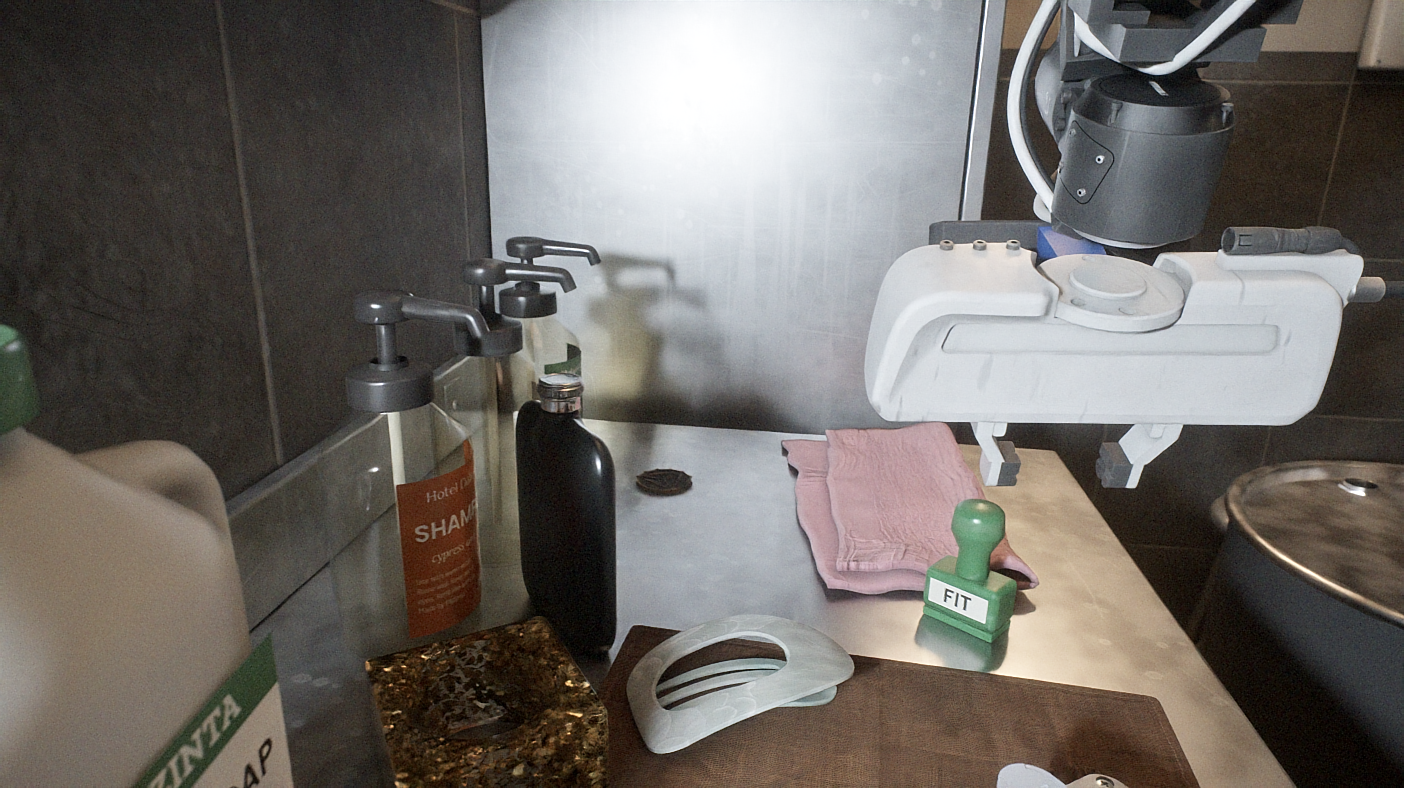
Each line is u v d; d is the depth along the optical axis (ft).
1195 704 1.380
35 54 1.091
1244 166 5.097
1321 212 5.111
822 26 2.345
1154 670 1.464
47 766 0.532
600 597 1.409
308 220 1.702
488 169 2.592
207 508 0.895
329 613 1.582
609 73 2.460
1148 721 1.333
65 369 1.165
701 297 2.614
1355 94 4.908
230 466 1.515
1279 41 4.884
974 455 2.406
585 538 1.388
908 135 2.395
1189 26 1.008
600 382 2.742
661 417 2.748
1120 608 1.652
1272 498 3.249
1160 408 1.301
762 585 1.708
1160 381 1.276
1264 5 1.023
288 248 1.643
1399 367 5.303
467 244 2.492
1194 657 1.503
